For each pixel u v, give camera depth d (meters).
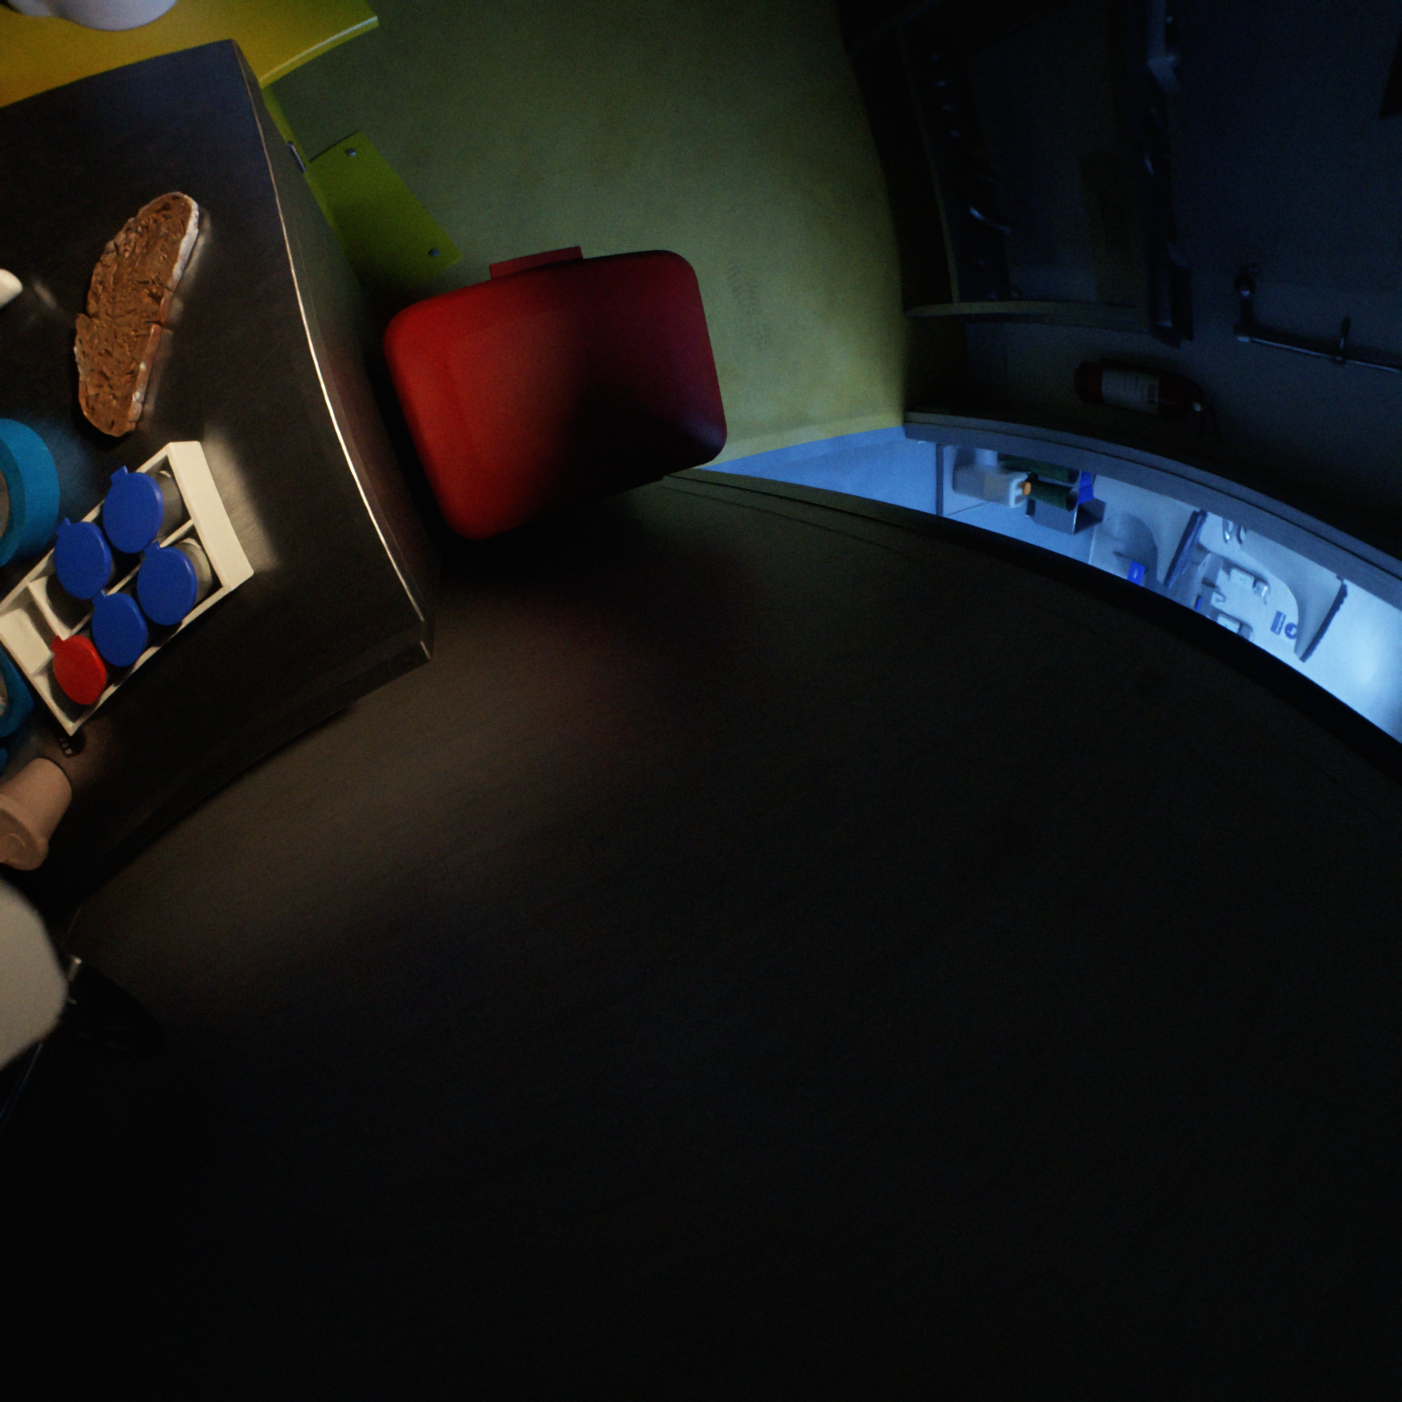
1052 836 0.186
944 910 0.174
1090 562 2.816
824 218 0.946
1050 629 0.306
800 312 1.119
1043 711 0.246
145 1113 0.087
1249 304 0.435
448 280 0.689
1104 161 0.369
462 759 0.312
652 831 0.236
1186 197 0.378
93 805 0.198
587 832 0.242
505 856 0.238
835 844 0.210
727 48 0.448
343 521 0.273
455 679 0.412
